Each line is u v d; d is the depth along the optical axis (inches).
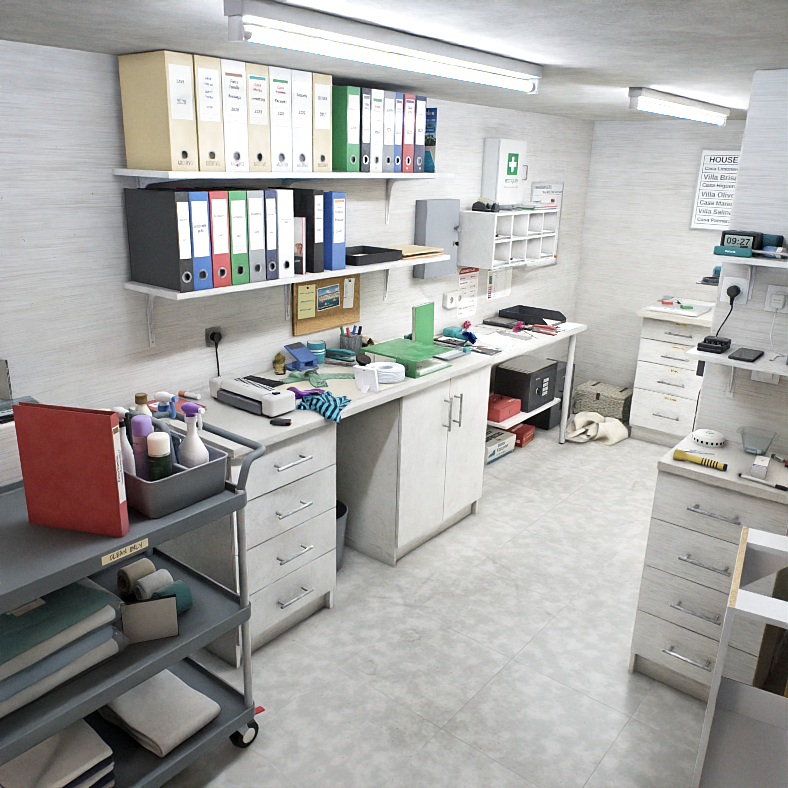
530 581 125.46
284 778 84.33
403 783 84.12
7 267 87.35
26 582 61.72
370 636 109.81
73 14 65.03
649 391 184.27
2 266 86.88
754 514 86.71
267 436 95.29
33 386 93.02
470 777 85.21
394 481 123.52
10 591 58.88
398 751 88.64
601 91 119.56
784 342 92.81
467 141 155.86
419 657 105.49
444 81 111.33
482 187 163.45
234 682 99.42
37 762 71.78
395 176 120.36
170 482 72.87
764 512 85.93
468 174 158.83
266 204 100.74
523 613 116.50
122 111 94.35
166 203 90.45
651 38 68.68
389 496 125.10
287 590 105.85
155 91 87.42
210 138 91.89
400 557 131.66
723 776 75.69
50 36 78.13
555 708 96.38
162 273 94.39
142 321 103.38
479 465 143.68
